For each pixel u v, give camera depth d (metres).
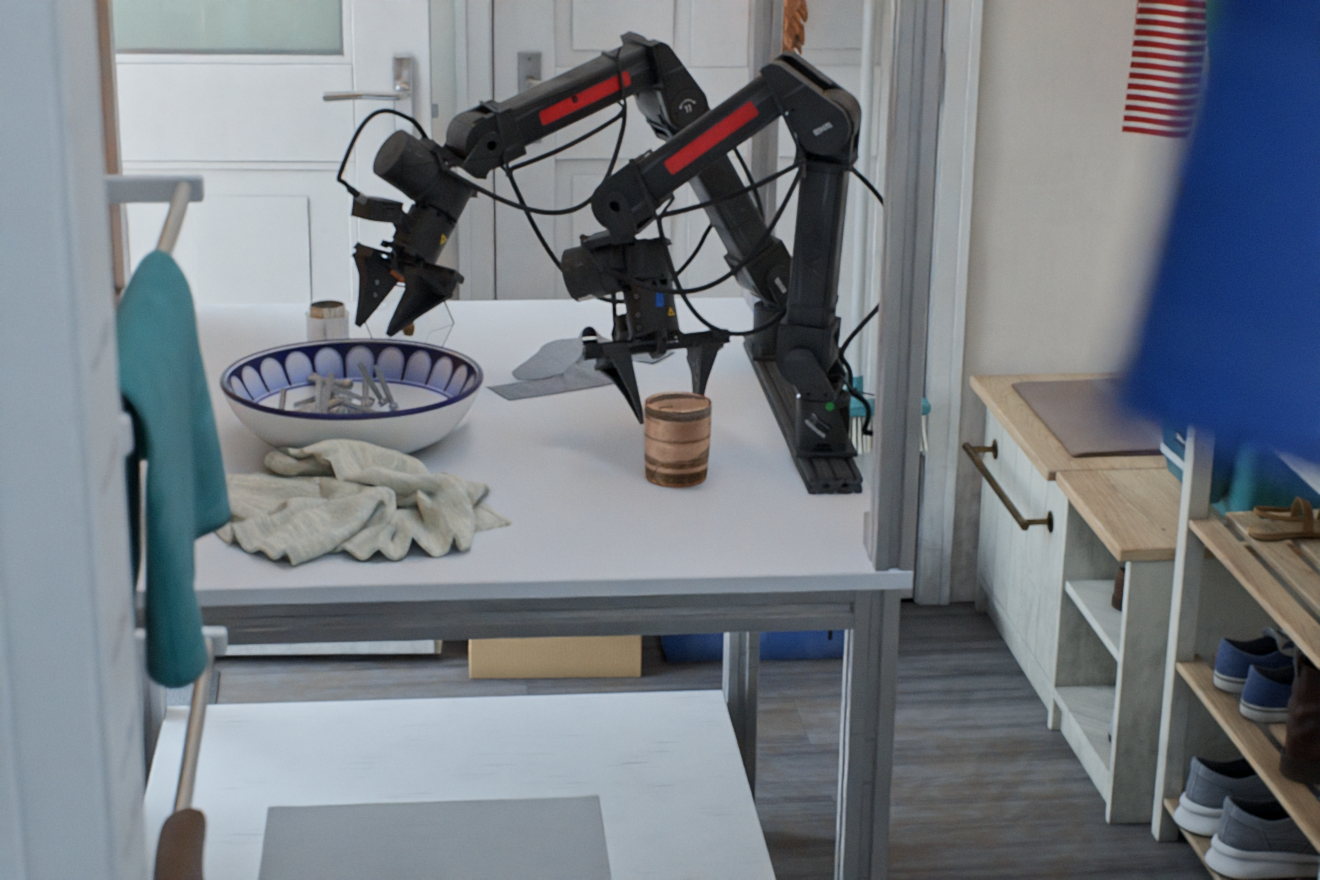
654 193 2.597
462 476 2.621
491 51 4.043
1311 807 3.064
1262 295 0.244
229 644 2.337
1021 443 3.964
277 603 2.317
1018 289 4.296
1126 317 0.246
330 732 3.377
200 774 3.248
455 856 2.656
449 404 2.612
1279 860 3.326
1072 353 4.349
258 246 3.937
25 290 1.045
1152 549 3.496
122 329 1.429
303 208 3.921
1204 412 0.245
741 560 2.394
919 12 2.201
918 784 3.763
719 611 2.389
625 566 2.375
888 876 3.482
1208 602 3.541
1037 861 3.531
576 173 4.143
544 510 2.523
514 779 3.247
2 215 1.033
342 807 2.763
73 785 1.123
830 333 2.591
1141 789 3.631
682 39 4.089
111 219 3.186
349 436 2.574
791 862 3.517
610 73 2.765
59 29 1.020
